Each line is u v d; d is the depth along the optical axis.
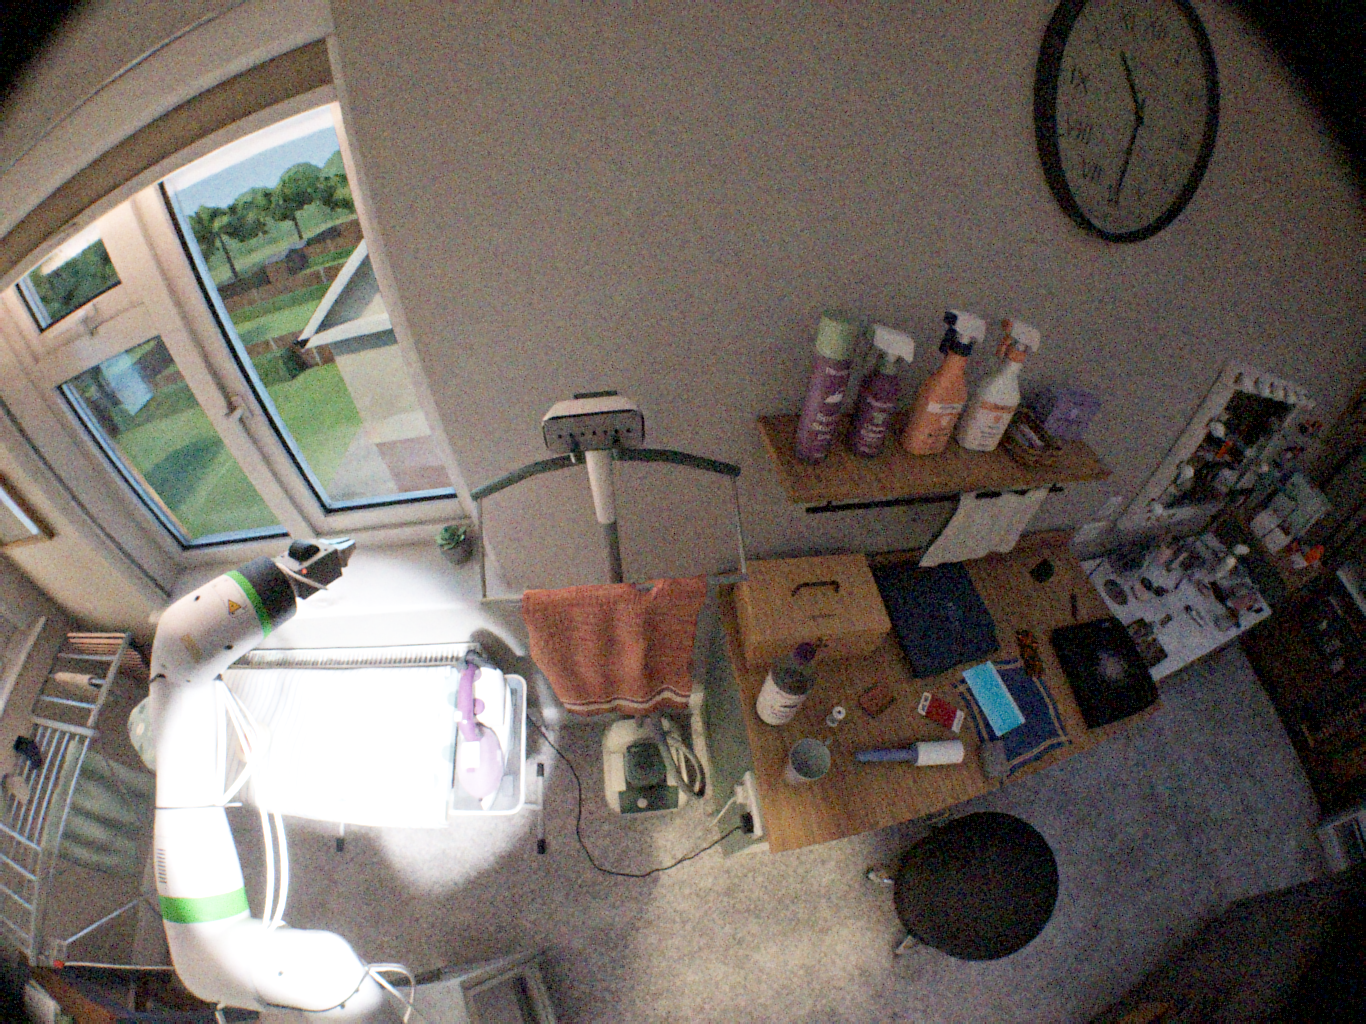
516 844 1.470
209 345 0.690
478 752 0.800
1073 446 0.768
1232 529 1.332
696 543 1.045
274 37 0.272
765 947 1.219
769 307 0.649
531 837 1.490
